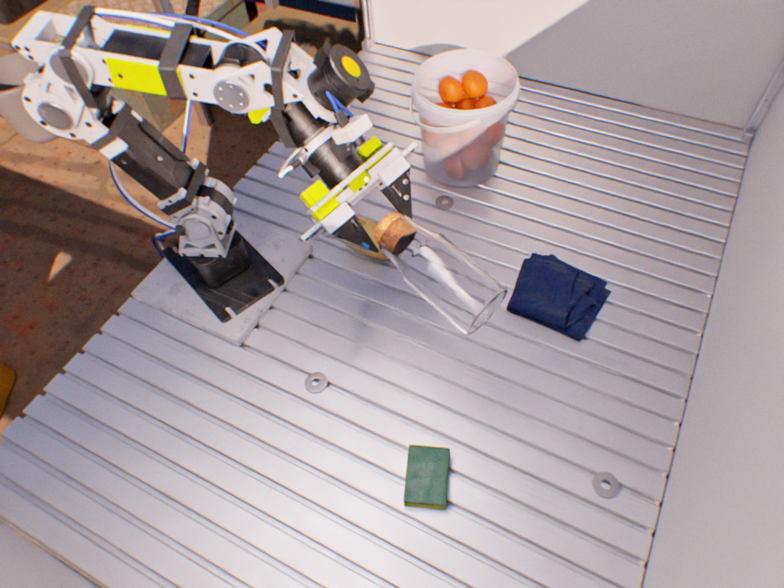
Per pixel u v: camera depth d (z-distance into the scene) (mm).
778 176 816
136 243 2073
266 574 728
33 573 563
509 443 811
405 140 1207
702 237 1019
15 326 1884
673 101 1196
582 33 1177
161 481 805
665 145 1156
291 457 828
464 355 898
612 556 719
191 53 668
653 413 835
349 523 770
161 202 824
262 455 820
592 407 836
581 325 908
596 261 993
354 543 744
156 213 2158
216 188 864
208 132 2426
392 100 1290
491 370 880
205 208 837
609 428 817
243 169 2278
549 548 728
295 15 2520
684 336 898
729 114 1164
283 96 655
